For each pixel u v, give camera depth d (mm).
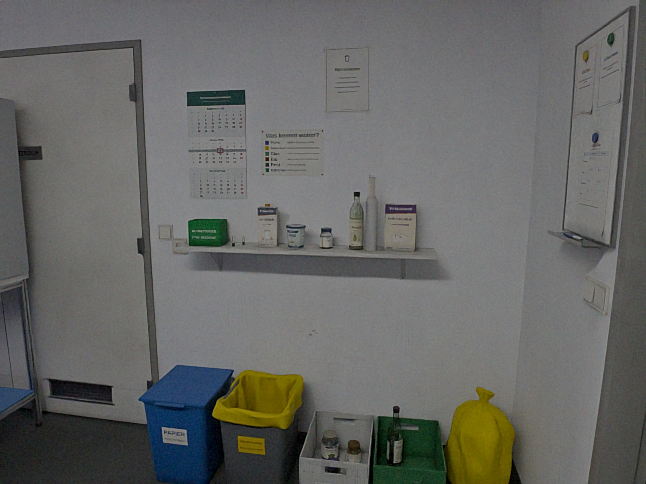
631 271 1125
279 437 1898
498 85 1947
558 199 1654
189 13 2120
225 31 2105
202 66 2150
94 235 2377
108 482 2039
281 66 2089
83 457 2217
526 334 2000
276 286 2264
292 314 2274
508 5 1889
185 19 2127
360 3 1987
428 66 1983
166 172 2266
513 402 2158
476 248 2073
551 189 1733
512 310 2090
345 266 2189
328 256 2195
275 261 2244
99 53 2213
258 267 2264
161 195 2290
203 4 2102
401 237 2010
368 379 2262
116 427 2495
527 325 1990
